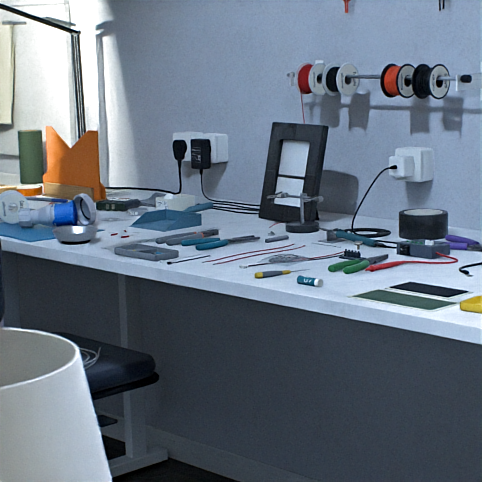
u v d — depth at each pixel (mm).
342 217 2918
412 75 2629
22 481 531
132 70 3451
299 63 3011
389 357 2940
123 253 2505
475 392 2777
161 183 3431
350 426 3059
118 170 3555
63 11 3596
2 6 3160
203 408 3438
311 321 3102
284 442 3230
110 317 3677
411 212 2669
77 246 2629
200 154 3188
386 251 2488
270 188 2895
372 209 2914
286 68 3044
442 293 2090
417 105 2780
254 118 3144
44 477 538
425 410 2885
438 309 1987
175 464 3503
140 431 3453
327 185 3002
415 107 2785
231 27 3157
